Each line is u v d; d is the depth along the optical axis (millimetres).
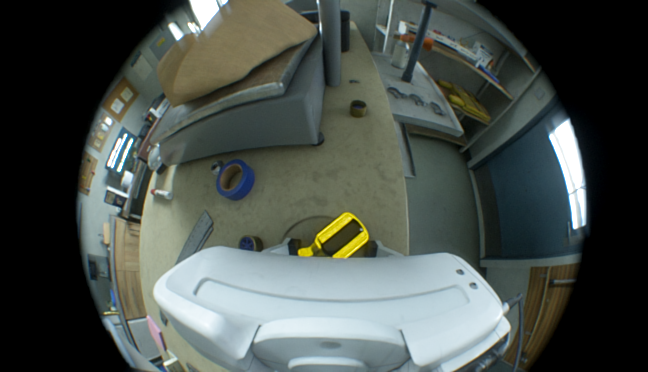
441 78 769
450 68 625
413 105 380
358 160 174
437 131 1123
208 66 51
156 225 169
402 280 68
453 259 80
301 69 109
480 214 1062
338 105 199
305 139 155
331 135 185
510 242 648
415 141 1264
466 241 1016
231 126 123
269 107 106
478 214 1064
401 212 157
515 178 598
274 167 177
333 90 210
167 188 186
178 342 110
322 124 190
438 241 1039
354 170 171
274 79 77
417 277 69
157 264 150
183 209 172
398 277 71
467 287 52
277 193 168
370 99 202
